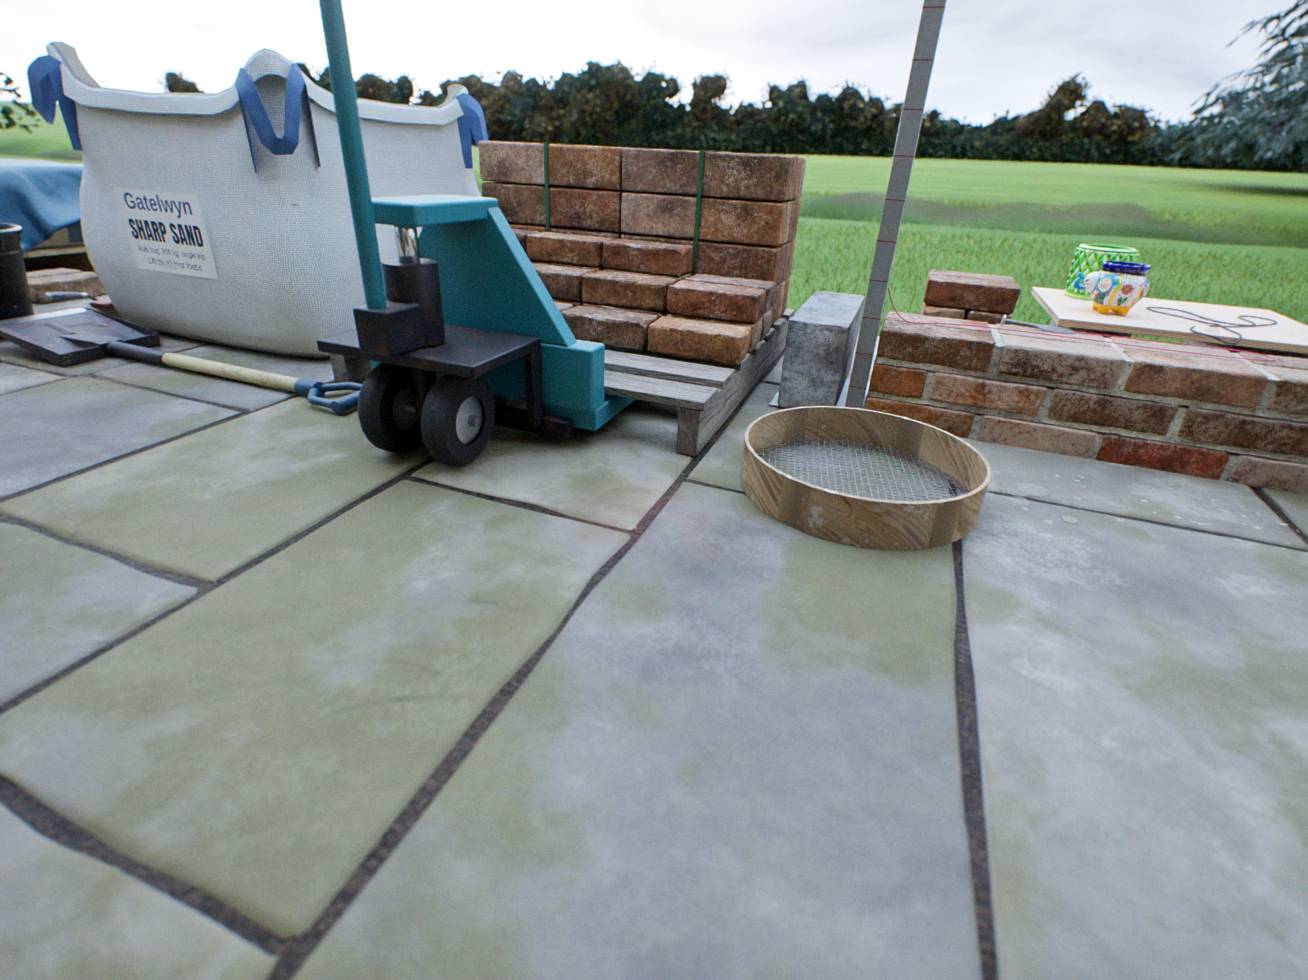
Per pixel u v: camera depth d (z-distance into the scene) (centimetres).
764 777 63.4
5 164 245.0
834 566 97.4
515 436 135.8
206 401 146.9
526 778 62.1
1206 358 134.3
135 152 164.1
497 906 51.5
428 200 106.3
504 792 60.6
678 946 49.5
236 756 62.8
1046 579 97.0
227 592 85.2
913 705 72.9
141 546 93.7
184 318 179.1
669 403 127.5
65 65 162.8
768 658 78.6
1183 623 88.9
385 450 122.6
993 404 141.5
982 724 71.0
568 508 109.5
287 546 96.4
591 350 120.7
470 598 86.5
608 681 74.1
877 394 150.0
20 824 55.9
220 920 50.1
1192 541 109.2
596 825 58.1
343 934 49.2
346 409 141.9
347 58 87.9
